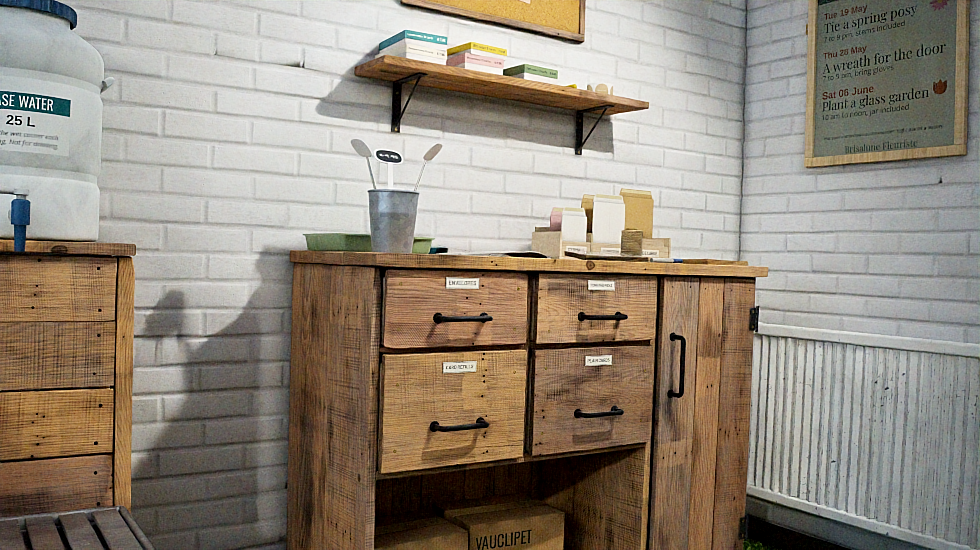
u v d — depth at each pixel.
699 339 2.122
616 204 2.351
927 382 2.233
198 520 1.922
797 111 2.696
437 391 1.711
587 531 2.235
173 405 1.884
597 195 2.320
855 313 2.510
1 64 1.392
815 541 2.590
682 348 2.032
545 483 2.392
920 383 2.238
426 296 1.690
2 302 1.396
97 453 1.488
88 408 1.476
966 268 2.230
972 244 2.216
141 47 1.822
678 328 2.078
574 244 2.264
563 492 2.323
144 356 1.847
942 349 2.185
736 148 2.865
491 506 2.099
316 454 1.872
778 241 2.751
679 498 2.103
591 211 2.368
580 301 1.905
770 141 2.783
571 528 2.291
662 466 2.066
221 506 1.951
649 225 2.492
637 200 2.461
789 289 2.711
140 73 1.820
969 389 2.126
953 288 2.259
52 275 1.438
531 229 2.406
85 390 1.472
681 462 2.102
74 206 1.488
